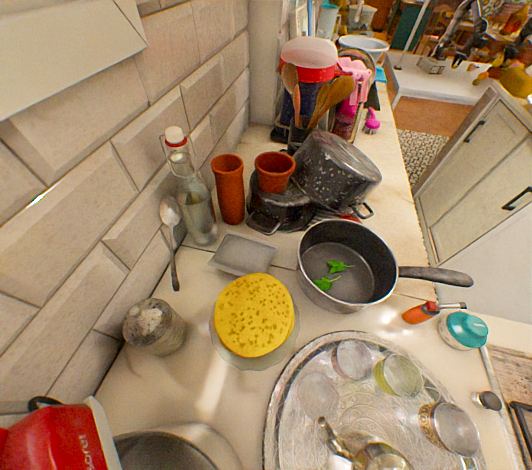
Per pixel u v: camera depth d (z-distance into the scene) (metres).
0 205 0.198
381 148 0.854
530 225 1.019
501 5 5.466
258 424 0.352
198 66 0.468
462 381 0.403
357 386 0.388
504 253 1.112
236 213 0.546
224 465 0.236
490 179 1.333
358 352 0.385
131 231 0.368
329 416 0.304
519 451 0.343
